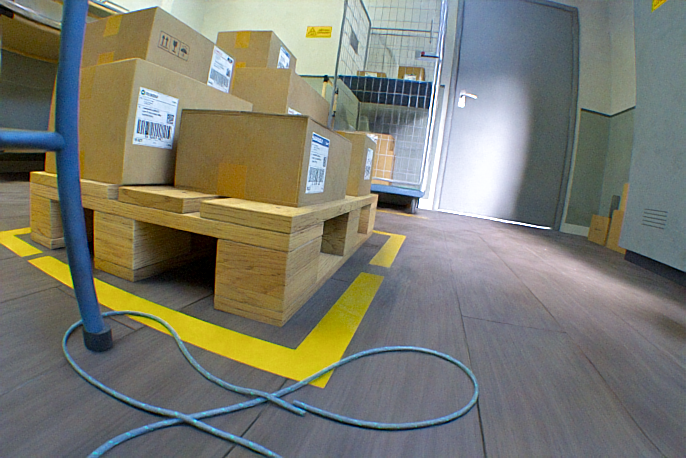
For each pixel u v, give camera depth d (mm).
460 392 304
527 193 2640
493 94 2614
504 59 2548
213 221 401
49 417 166
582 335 462
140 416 206
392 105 2842
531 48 2471
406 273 723
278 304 395
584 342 435
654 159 1145
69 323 296
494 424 256
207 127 475
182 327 354
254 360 317
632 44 1868
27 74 1563
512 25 2484
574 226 2549
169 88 502
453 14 2601
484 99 2639
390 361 353
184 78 530
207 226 404
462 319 498
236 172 473
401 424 246
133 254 441
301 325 413
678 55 932
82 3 183
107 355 267
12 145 163
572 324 508
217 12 3167
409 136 2838
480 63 2606
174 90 514
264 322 403
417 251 978
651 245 1123
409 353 376
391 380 317
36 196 494
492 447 226
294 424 238
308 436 227
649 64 1138
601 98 2358
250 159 466
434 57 1916
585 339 446
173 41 515
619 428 228
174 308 397
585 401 283
